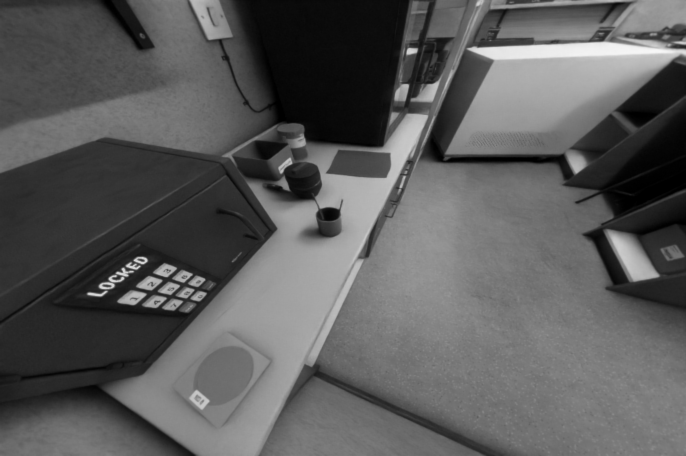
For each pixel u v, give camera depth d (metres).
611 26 1.700
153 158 0.280
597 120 1.492
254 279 0.371
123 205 0.209
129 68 0.379
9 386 0.164
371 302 1.061
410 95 0.808
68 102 0.332
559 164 1.872
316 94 0.607
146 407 0.254
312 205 0.509
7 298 0.147
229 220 0.315
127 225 0.196
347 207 0.498
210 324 0.320
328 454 0.342
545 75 1.271
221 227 0.306
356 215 0.477
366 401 0.729
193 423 0.242
